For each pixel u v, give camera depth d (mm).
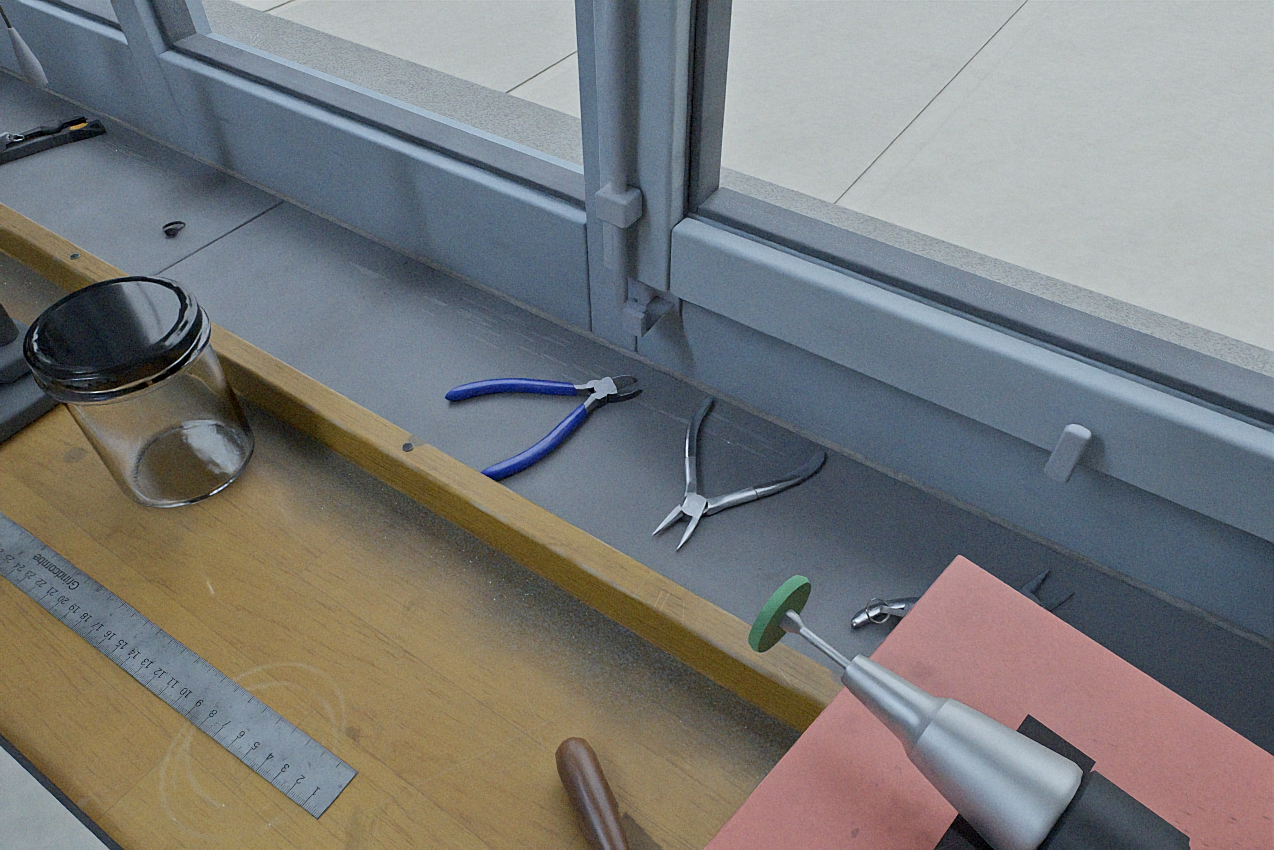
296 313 760
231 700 428
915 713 189
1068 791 171
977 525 601
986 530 598
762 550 587
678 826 388
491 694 431
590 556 449
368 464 524
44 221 859
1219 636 542
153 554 489
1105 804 169
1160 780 205
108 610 463
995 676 223
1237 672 525
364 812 392
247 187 901
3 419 541
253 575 479
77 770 405
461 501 480
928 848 195
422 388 695
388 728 419
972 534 596
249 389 562
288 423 558
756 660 408
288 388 535
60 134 954
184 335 451
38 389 557
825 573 574
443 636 453
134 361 435
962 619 235
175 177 915
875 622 534
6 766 394
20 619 460
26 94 1044
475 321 752
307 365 714
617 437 658
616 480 629
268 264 809
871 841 196
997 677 223
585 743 396
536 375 705
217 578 478
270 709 425
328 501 515
